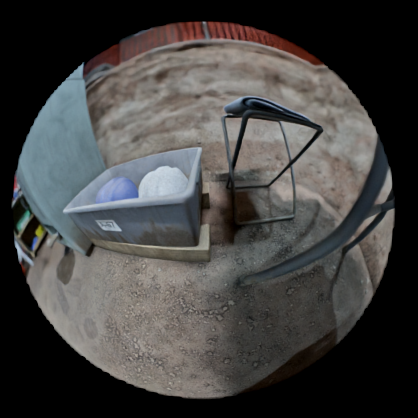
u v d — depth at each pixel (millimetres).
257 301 234
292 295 216
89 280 278
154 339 164
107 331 144
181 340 169
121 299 249
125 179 410
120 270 332
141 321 203
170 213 213
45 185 148
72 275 272
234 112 297
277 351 98
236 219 434
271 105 183
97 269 324
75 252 378
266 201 537
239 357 115
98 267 332
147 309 236
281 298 221
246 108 208
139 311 228
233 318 210
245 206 526
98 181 413
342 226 71
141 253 350
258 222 430
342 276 173
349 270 168
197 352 140
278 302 215
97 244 380
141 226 246
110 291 264
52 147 140
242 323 195
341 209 372
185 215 216
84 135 295
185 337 177
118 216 227
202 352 140
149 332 179
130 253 368
